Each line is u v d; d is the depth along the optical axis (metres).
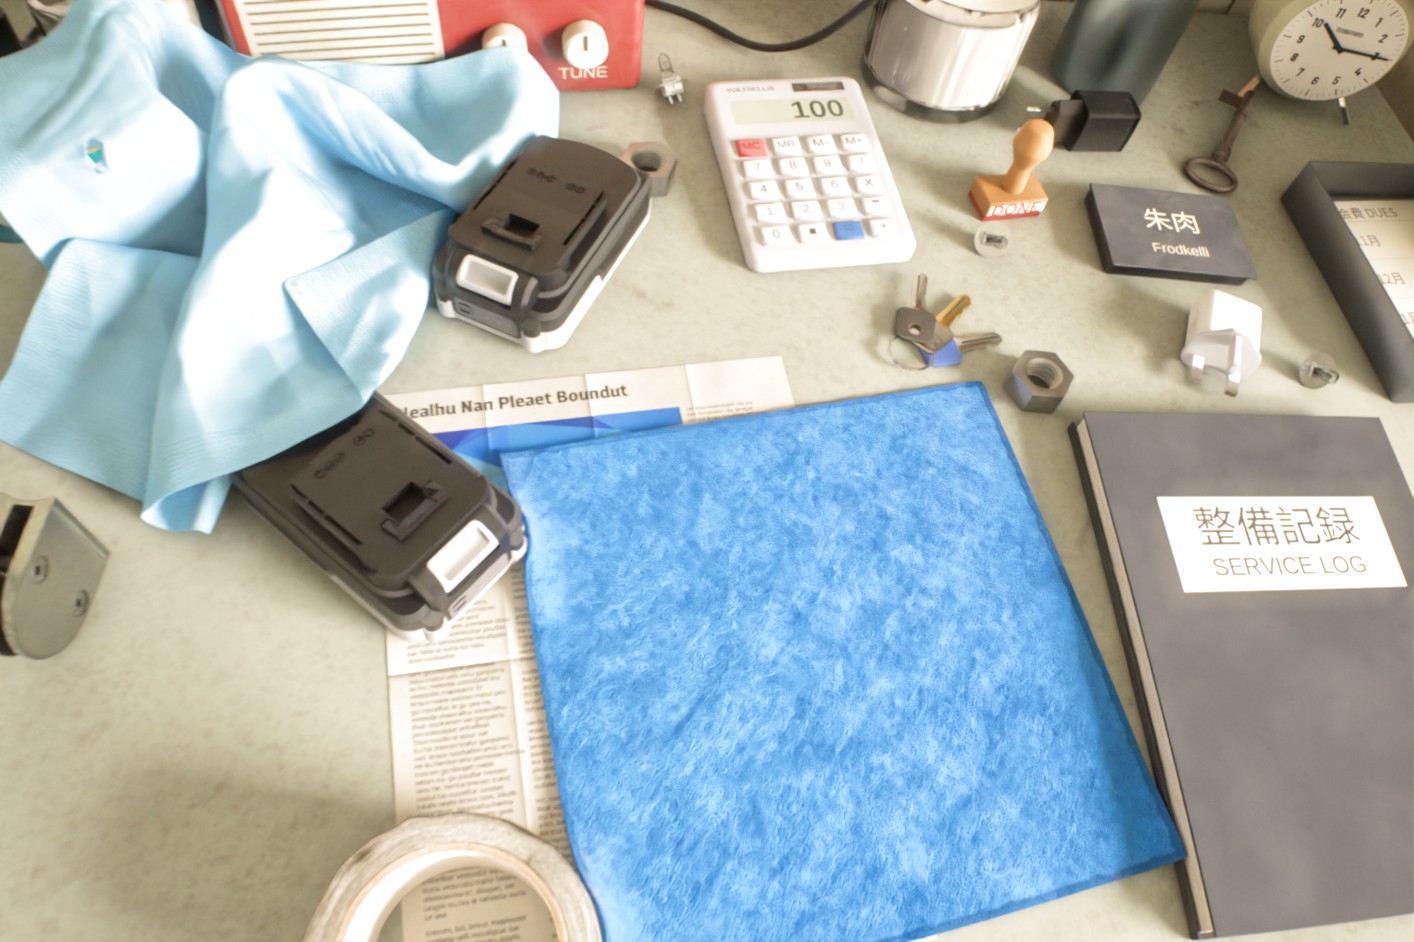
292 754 0.404
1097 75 0.641
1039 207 0.592
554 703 0.423
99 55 0.455
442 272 0.497
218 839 0.385
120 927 0.365
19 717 0.399
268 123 0.501
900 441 0.507
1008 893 0.401
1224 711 0.434
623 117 0.608
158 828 0.384
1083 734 0.438
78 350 0.476
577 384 0.507
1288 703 0.438
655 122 0.609
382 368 0.458
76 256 0.465
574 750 0.414
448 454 0.427
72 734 0.398
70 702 0.404
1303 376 0.553
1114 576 0.476
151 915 0.368
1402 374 0.546
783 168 0.574
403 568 0.399
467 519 0.415
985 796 0.421
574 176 0.533
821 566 0.467
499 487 0.444
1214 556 0.473
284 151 0.510
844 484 0.491
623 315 0.532
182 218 0.498
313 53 0.551
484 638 0.437
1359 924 0.408
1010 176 0.578
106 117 0.443
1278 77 0.656
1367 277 0.566
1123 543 0.472
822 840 0.405
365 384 0.449
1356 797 0.419
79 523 0.411
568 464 0.481
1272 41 0.634
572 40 0.561
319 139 0.532
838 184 0.573
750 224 0.555
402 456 0.425
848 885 0.397
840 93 0.611
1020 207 0.588
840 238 0.556
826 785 0.417
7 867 0.370
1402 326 0.543
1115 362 0.550
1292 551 0.479
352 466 0.421
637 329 0.528
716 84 0.603
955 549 0.479
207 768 0.398
